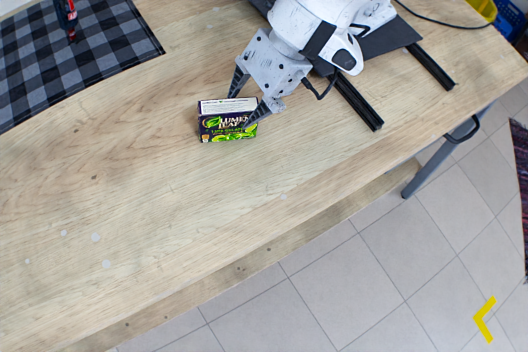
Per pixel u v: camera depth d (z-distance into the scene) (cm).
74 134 58.2
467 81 73.3
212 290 111.3
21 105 60.0
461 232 149.3
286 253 118.8
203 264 50.8
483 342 126.6
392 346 125.4
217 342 122.3
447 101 69.4
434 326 129.6
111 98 62.1
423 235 147.2
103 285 47.9
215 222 53.8
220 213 54.5
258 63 47.9
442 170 163.0
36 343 42.6
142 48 68.0
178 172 56.8
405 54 74.3
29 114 59.2
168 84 64.4
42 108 60.0
